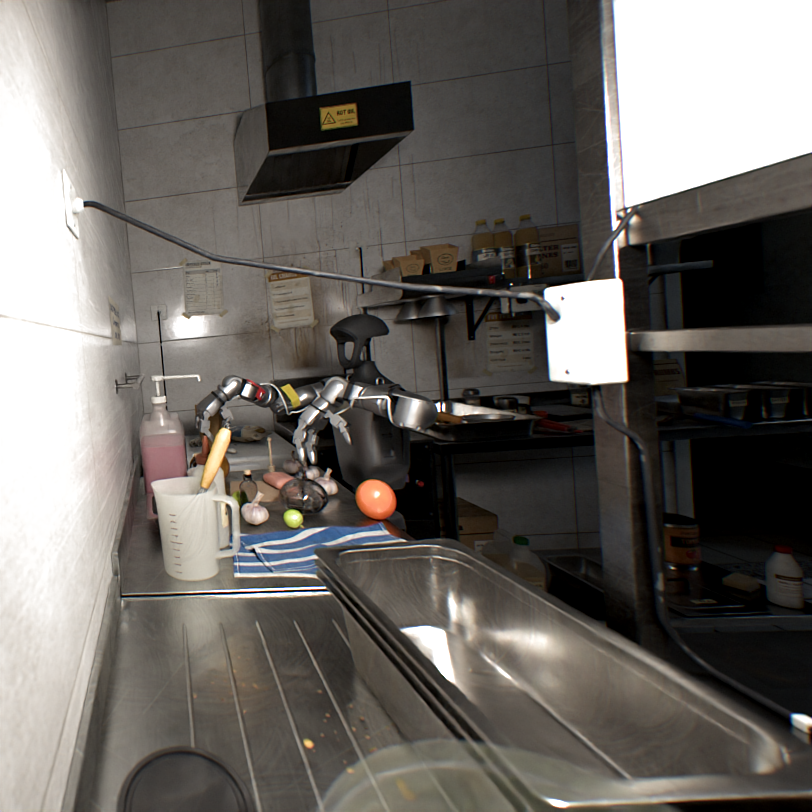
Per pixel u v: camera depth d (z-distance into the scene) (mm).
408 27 2061
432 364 2109
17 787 280
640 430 522
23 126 440
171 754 386
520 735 396
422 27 2055
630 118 499
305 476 1010
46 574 381
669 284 1976
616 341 513
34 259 435
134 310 2252
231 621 644
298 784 401
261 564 797
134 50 2201
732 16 407
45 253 483
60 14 739
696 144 442
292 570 761
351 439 1068
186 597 714
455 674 472
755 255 2349
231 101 2160
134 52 2201
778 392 1458
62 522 450
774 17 381
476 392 1943
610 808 256
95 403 732
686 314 2706
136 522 1050
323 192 2080
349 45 2092
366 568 555
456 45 2042
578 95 544
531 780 262
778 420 1446
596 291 513
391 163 2093
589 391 2021
